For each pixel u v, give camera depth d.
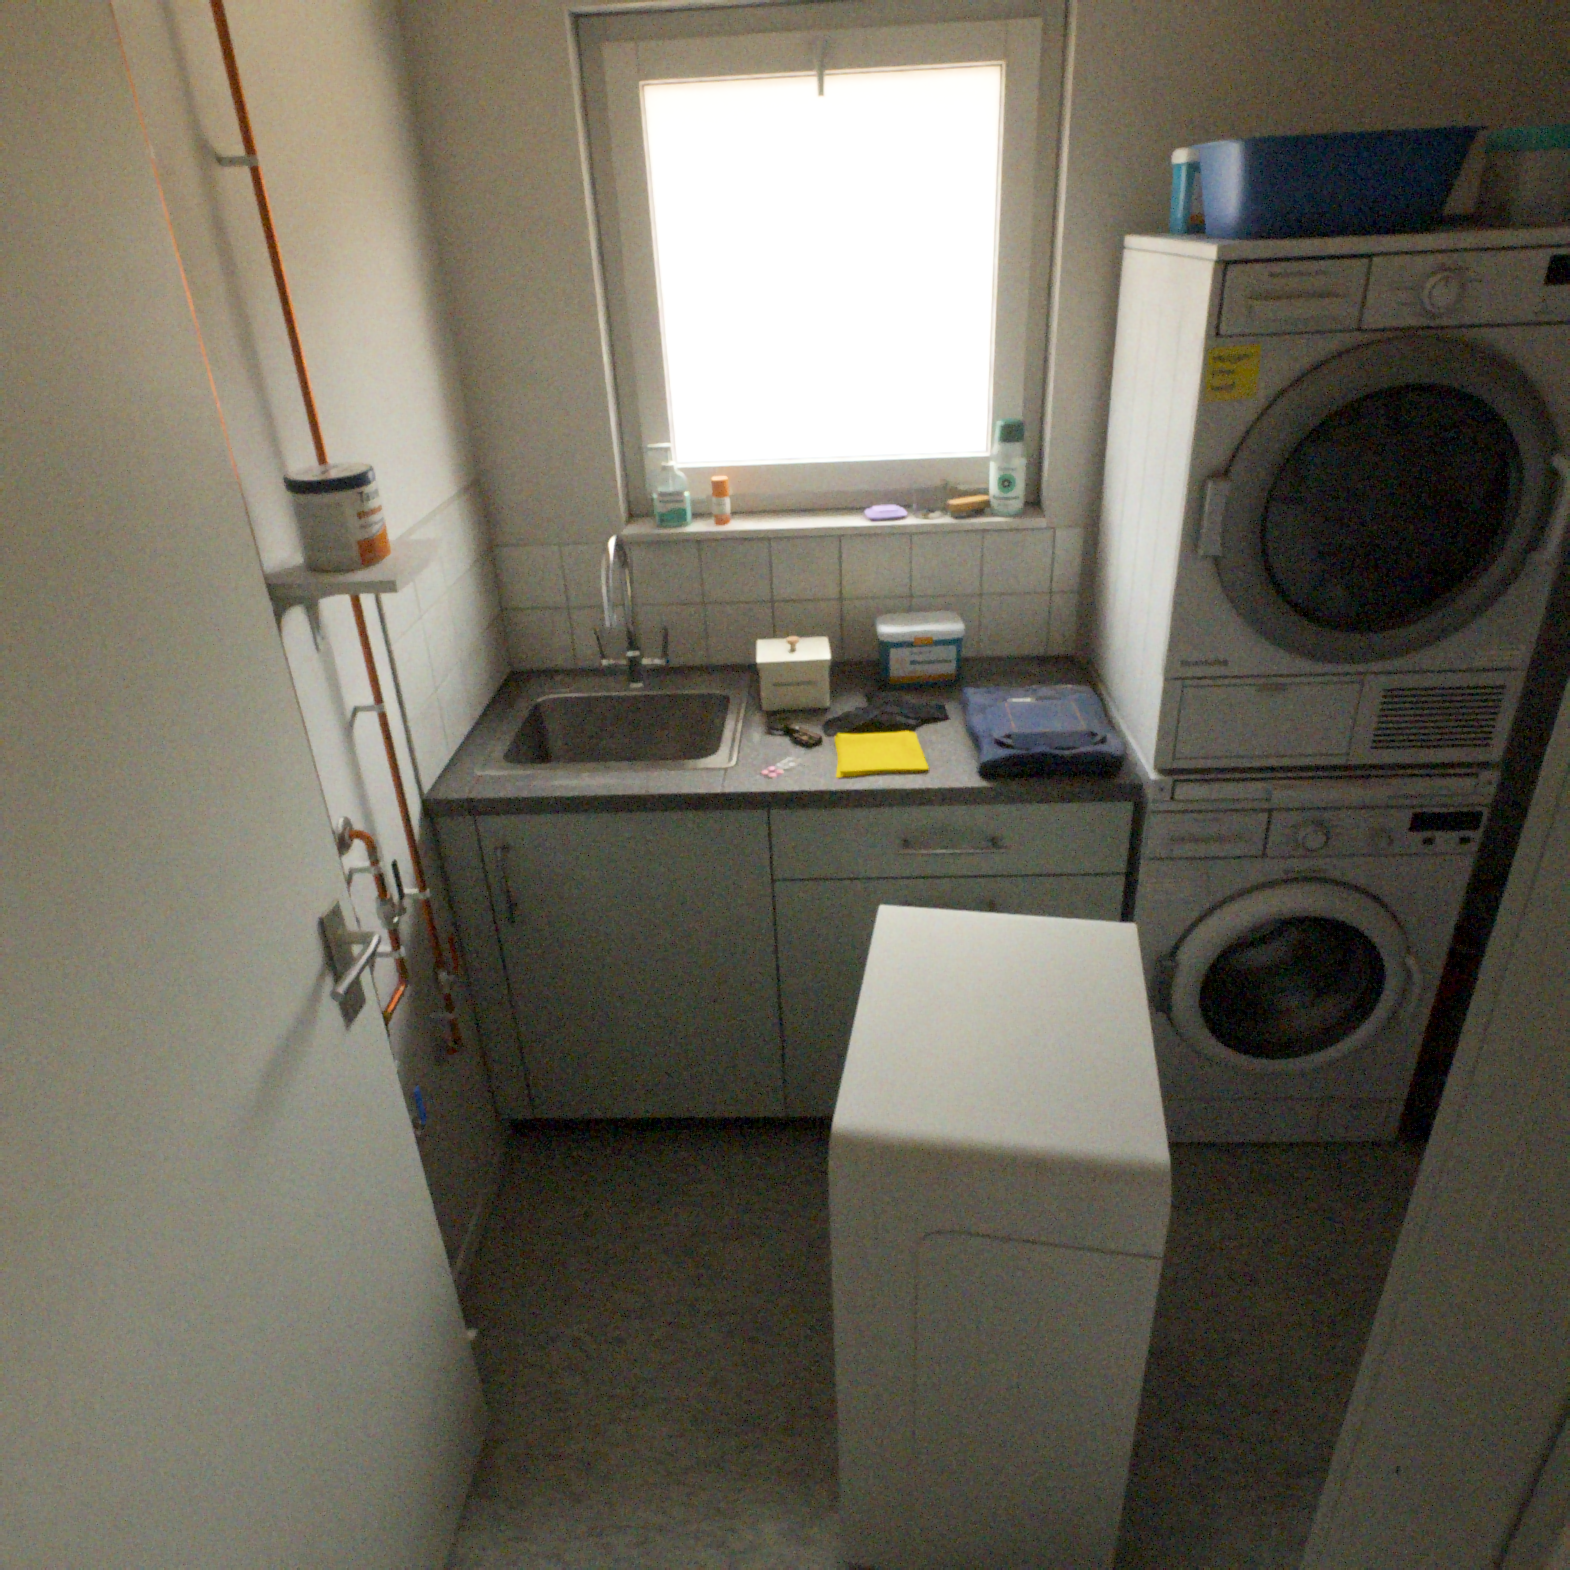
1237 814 1.972
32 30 0.873
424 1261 1.605
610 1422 1.873
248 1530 1.156
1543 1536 0.281
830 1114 2.335
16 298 0.855
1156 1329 1.981
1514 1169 0.286
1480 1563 0.306
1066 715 2.032
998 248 2.168
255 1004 1.175
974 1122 1.264
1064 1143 1.230
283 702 1.234
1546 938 0.280
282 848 1.230
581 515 2.371
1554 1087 0.269
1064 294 2.138
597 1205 2.285
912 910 1.648
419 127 2.047
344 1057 1.370
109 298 0.958
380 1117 1.467
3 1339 0.835
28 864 0.863
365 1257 1.422
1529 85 1.956
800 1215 2.240
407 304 1.981
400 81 1.972
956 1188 1.229
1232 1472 1.755
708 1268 2.137
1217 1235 2.153
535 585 2.438
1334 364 1.601
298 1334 1.257
